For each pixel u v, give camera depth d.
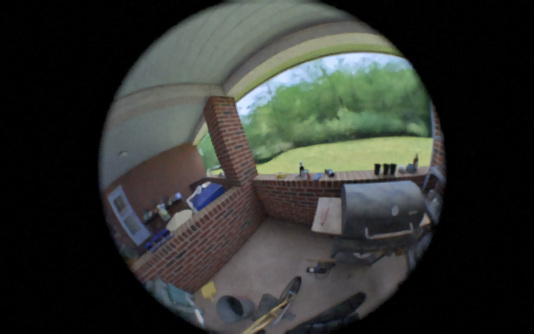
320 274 0.538
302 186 1.040
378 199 0.290
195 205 1.035
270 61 0.592
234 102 1.202
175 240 0.468
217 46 0.289
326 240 0.923
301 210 1.209
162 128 0.997
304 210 1.179
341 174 0.840
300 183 1.034
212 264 0.703
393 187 0.262
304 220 1.269
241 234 1.212
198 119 1.703
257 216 1.542
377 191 0.326
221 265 0.797
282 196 1.282
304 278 0.557
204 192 1.209
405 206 0.142
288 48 0.409
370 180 0.580
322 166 3.607
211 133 1.221
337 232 0.417
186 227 0.640
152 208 1.364
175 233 0.542
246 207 1.360
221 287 0.484
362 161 2.884
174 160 2.290
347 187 0.489
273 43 0.411
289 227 1.360
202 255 0.653
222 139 1.116
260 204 1.633
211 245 0.795
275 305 0.169
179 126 1.423
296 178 1.094
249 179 1.456
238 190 1.269
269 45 0.439
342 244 0.343
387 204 0.235
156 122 0.722
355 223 0.320
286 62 0.801
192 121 1.609
